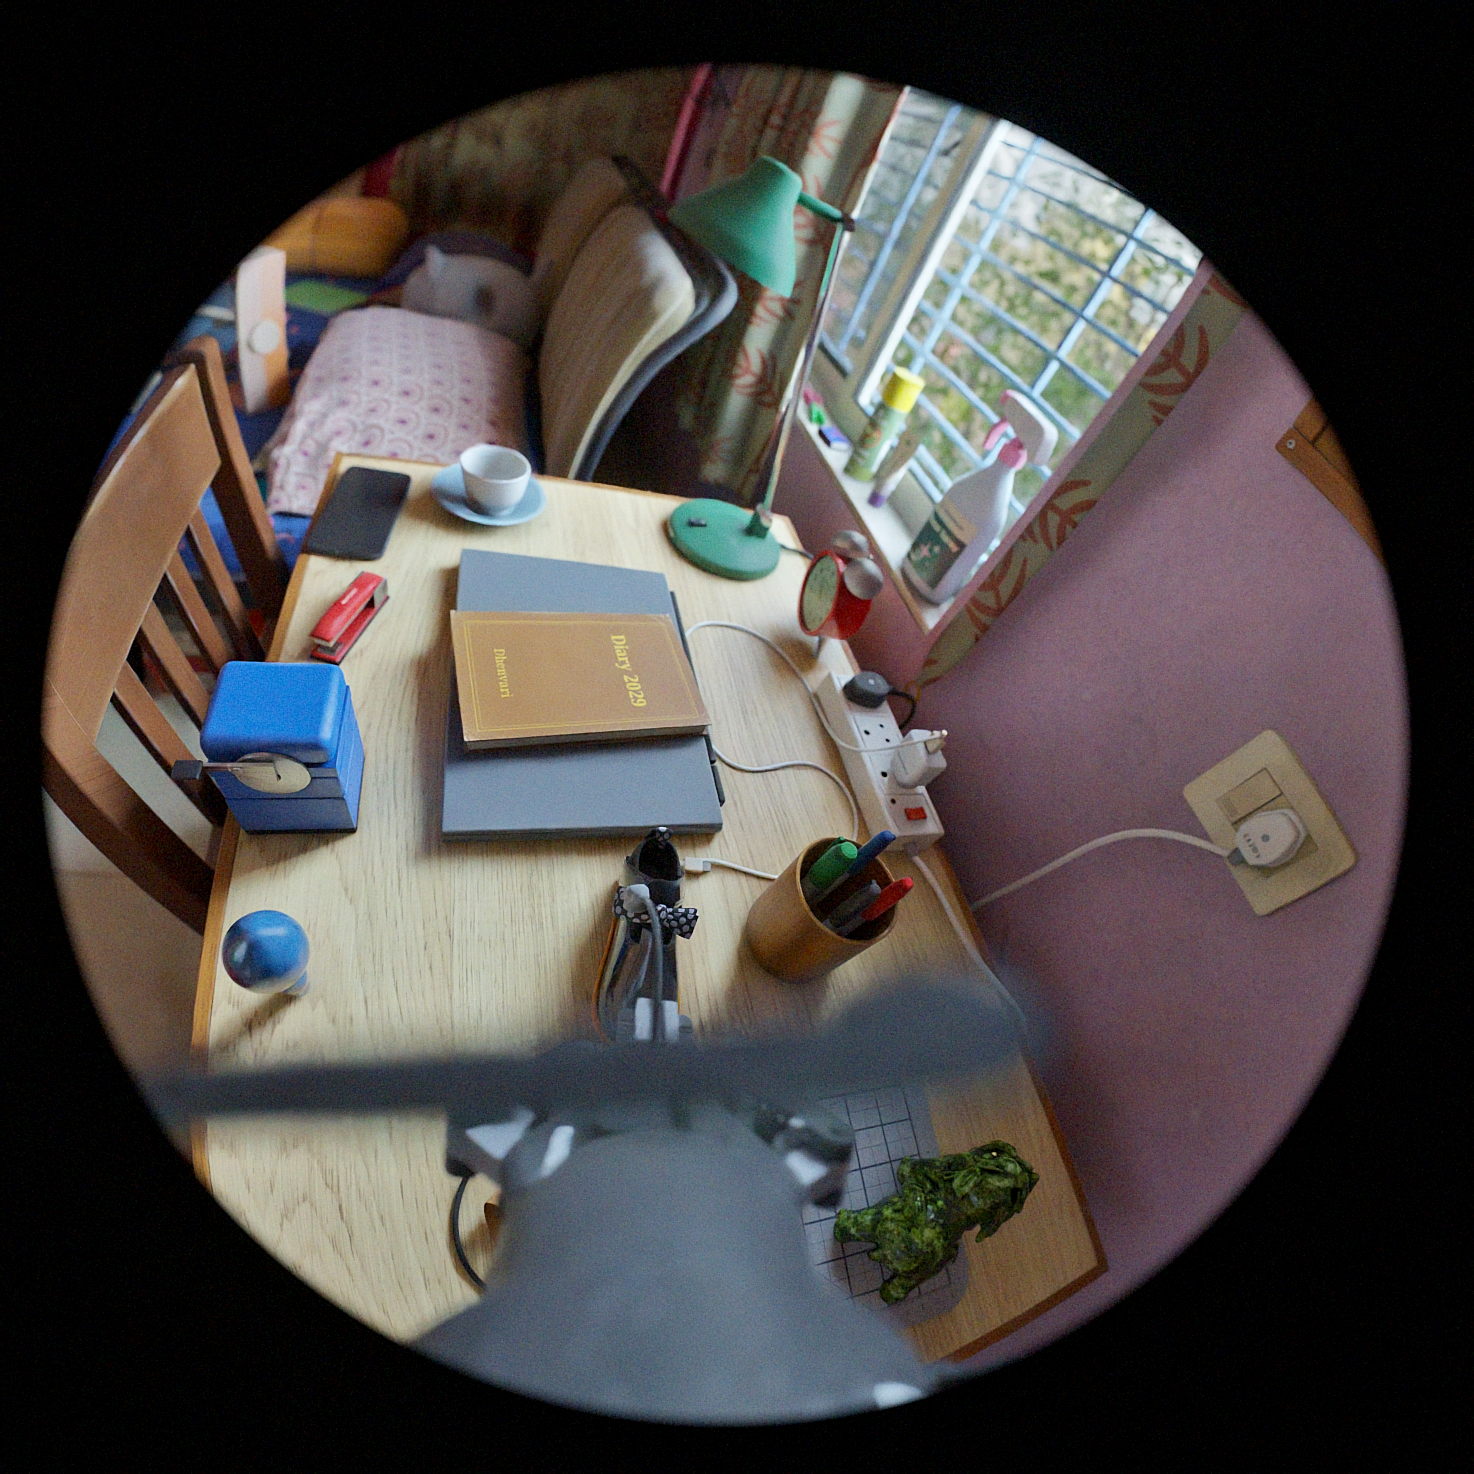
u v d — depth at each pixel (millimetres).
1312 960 352
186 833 946
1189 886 444
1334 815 344
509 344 1156
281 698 335
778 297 887
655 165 1643
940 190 791
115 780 301
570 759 487
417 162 1409
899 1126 411
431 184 1513
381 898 393
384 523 596
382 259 1418
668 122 1543
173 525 387
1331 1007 332
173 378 366
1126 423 451
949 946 526
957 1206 334
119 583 320
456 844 435
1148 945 474
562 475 923
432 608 561
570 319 1029
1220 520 418
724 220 452
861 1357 69
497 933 407
